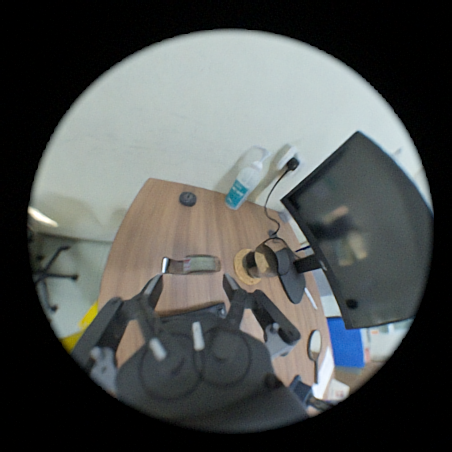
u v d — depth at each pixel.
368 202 0.108
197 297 0.151
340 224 0.164
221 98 0.117
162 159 0.212
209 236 0.232
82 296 0.249
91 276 0.350
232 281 0.105
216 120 0.159
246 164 0.281
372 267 0.105
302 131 0.182
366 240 0.118
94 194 0.199
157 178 0.257
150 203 0.197
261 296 0.081
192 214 0.242
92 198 0.205
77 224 0.255
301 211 0.239
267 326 0.053
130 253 0.130
